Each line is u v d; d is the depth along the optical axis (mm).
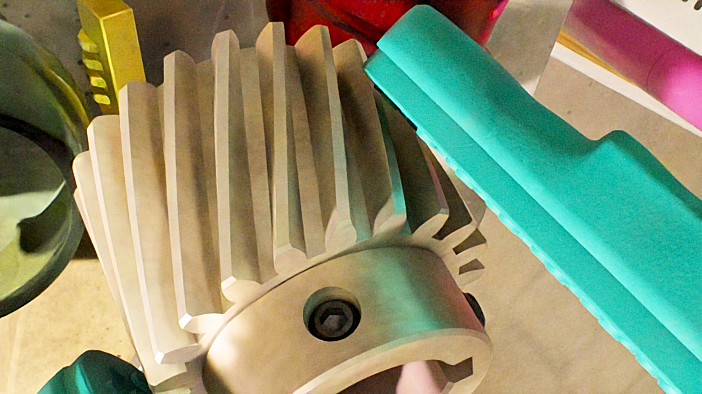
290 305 121
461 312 126
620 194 100
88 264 450
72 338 467
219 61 132
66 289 452
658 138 1870
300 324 119
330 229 120
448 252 135
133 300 131
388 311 120
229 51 133
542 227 104
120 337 479
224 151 125
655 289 93
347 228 119
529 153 108
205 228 126
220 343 125
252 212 125
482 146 112
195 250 123
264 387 119
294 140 128
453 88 117
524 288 1928
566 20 962
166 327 124
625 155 101
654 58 841
